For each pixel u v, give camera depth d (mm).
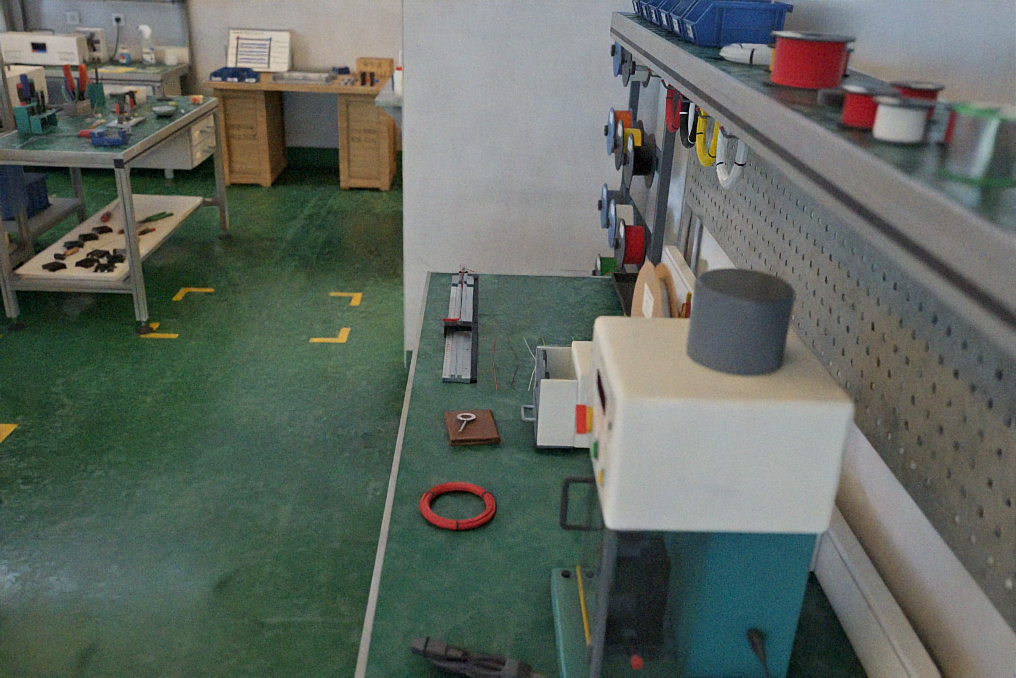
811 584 1352
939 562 1183
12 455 2998
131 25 6391
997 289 557
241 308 4236
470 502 1512
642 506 981
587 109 3162
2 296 4252
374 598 1284
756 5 1519
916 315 1146
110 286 3842
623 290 2458
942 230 625
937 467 1084
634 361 1010
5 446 3047
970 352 1019
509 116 3166
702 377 979
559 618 1211
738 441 950
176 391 3456
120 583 2439
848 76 1254
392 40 6473
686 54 1430
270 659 2208
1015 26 1047
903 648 1094
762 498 981
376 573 1334
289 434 3196
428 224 3323
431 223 3321
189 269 4688
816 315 1483
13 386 3440
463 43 3060
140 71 5956
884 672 1128
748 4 1518
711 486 973
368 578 2500
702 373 988
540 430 1653
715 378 978
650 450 952
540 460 1643
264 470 2977
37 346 3770
